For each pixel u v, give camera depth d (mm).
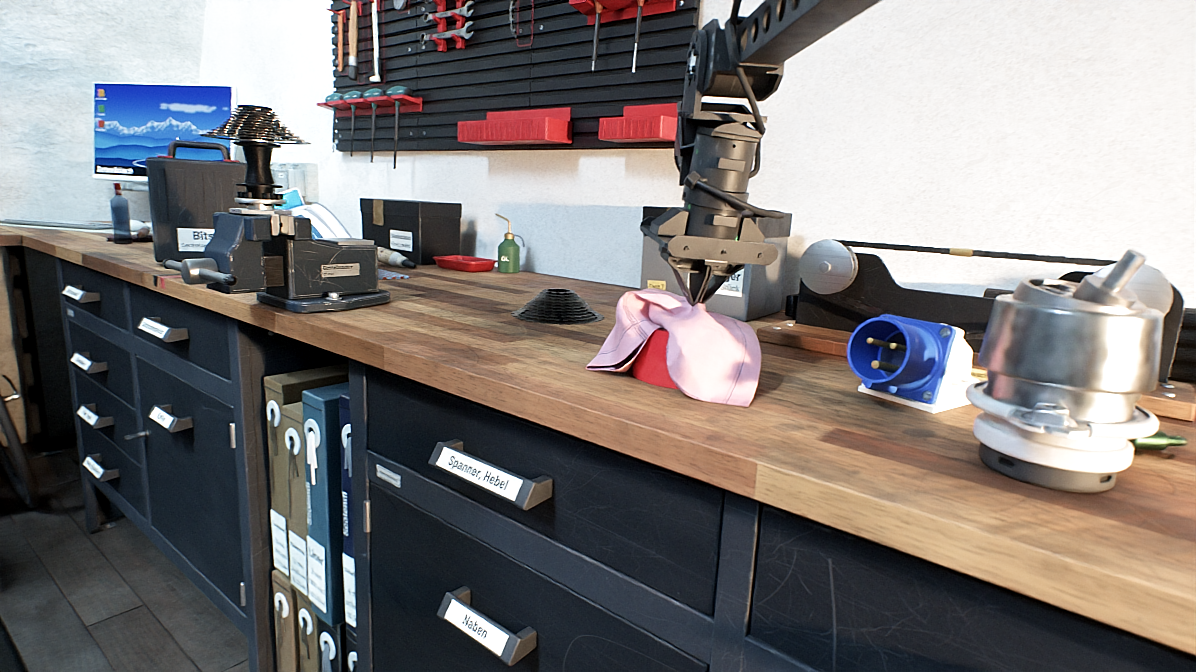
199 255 1372
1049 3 900
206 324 1172
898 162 1044
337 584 1034
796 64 1127
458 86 1646
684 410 576
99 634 1496
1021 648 407
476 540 748
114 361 1554
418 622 848
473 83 1599
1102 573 349
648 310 693
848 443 515
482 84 1591
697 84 574
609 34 1327
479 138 1482
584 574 642
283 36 2193
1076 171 904
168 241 1346
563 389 622
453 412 744
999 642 414
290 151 2267
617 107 1337
